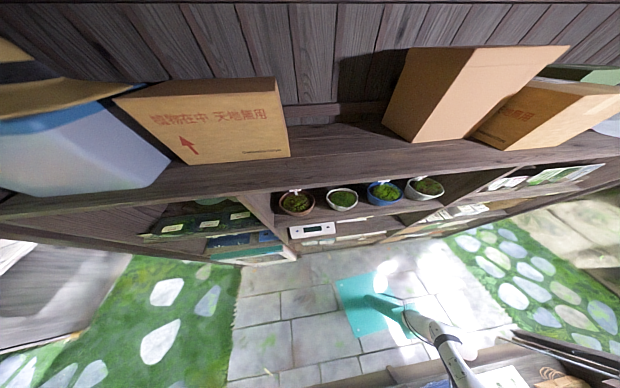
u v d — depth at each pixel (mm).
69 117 253
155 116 308
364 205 707
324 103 586
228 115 326
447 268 1551
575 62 589
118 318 1304
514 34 485
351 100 601
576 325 1227
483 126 499
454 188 636
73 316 1220
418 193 631
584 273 1500
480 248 1693
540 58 330
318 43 440
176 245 734
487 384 884
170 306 1359
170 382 1051
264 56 449
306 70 493
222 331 1233
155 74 451
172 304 1369
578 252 1646
